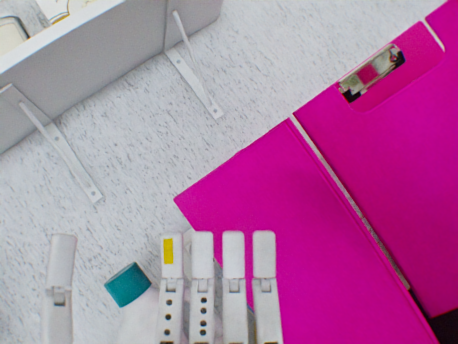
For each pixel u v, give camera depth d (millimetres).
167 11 492
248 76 648
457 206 311
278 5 685
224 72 642
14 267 537
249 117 634
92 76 536
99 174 581
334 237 270
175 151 605
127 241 570
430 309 348
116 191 581
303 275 320
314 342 360
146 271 566
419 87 301
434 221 326
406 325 253
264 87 648
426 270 341
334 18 699
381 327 275
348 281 280
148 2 442
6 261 537
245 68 650
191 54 544
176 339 175
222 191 350
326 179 251
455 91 287
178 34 603
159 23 518
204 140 616
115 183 583
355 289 278
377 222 355
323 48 682
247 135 628
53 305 156
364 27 707
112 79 598
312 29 686
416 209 332
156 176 594
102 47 474
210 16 618
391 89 368
